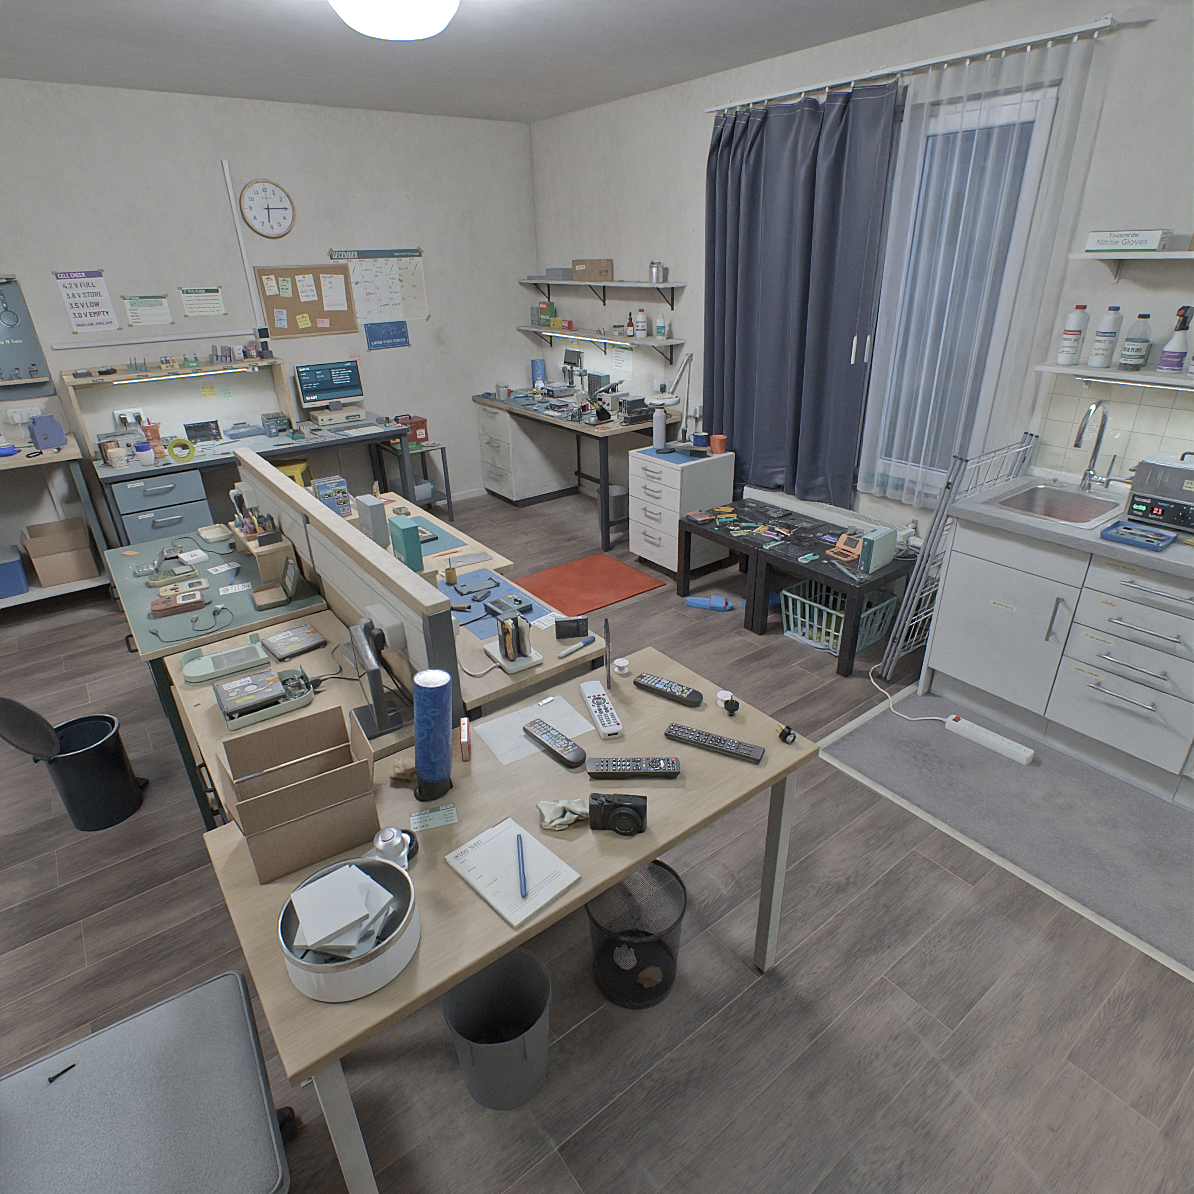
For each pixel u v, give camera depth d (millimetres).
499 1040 1759
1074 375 2565
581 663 1904
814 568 3177
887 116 2954
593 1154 1536
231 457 3899
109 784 2413
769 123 3392
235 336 4329
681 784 1494
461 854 1324
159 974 1948
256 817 1217
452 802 1461
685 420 4230
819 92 3264
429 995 1095
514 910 1209
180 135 3860
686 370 4426
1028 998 1828
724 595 3974
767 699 3056
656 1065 1700
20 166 3530
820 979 1889
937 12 2786
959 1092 1630
